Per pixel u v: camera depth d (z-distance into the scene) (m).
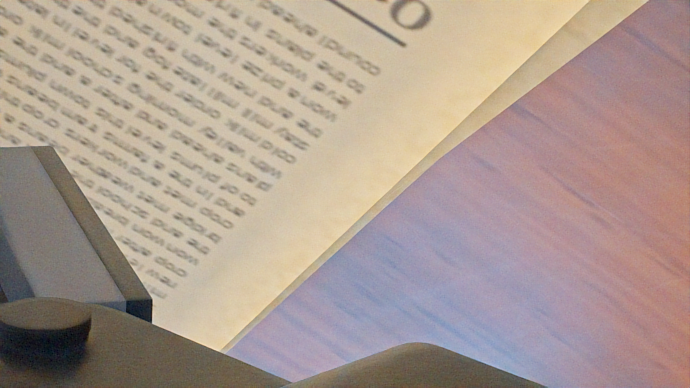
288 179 0.245
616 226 0.267
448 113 0.228
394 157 0.237
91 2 0.231
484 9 0.214
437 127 0.231
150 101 0.241
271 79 0.232
